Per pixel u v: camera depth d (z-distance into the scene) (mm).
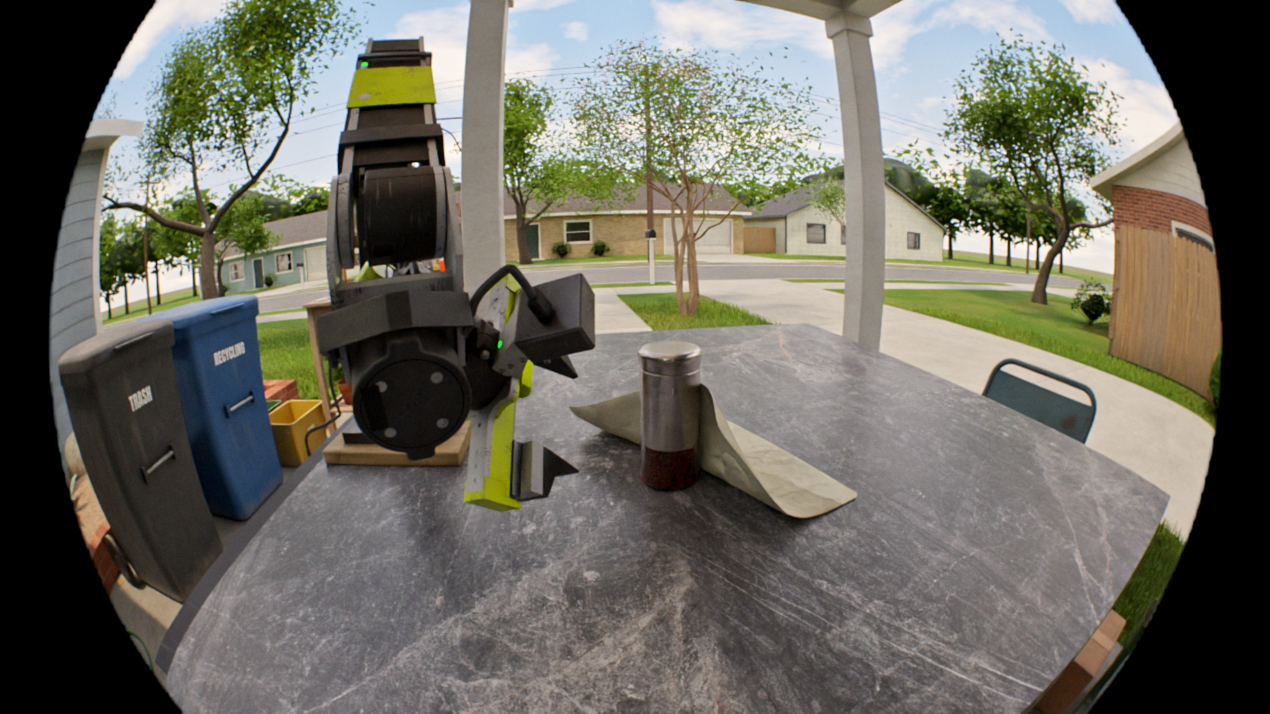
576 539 352
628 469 474
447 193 214
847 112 1681
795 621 245
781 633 236
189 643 123
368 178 196
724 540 345
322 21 4847
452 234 208
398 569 291
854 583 271
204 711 69
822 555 310
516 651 227
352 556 295
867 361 838
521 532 359
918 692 159
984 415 525
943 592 235
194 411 1195
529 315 256
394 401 189
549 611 267
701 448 451
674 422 412
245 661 146
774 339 1048
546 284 265
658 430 416
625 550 338
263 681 138
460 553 323
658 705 189
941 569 260
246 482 1447
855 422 558
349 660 189
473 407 294
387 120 244
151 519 703
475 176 1433
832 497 388
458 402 209
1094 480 291
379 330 175
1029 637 157
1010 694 121
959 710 132
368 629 221
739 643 233
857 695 173
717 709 183
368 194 193
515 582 295
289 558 270
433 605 259
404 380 187
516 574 304
